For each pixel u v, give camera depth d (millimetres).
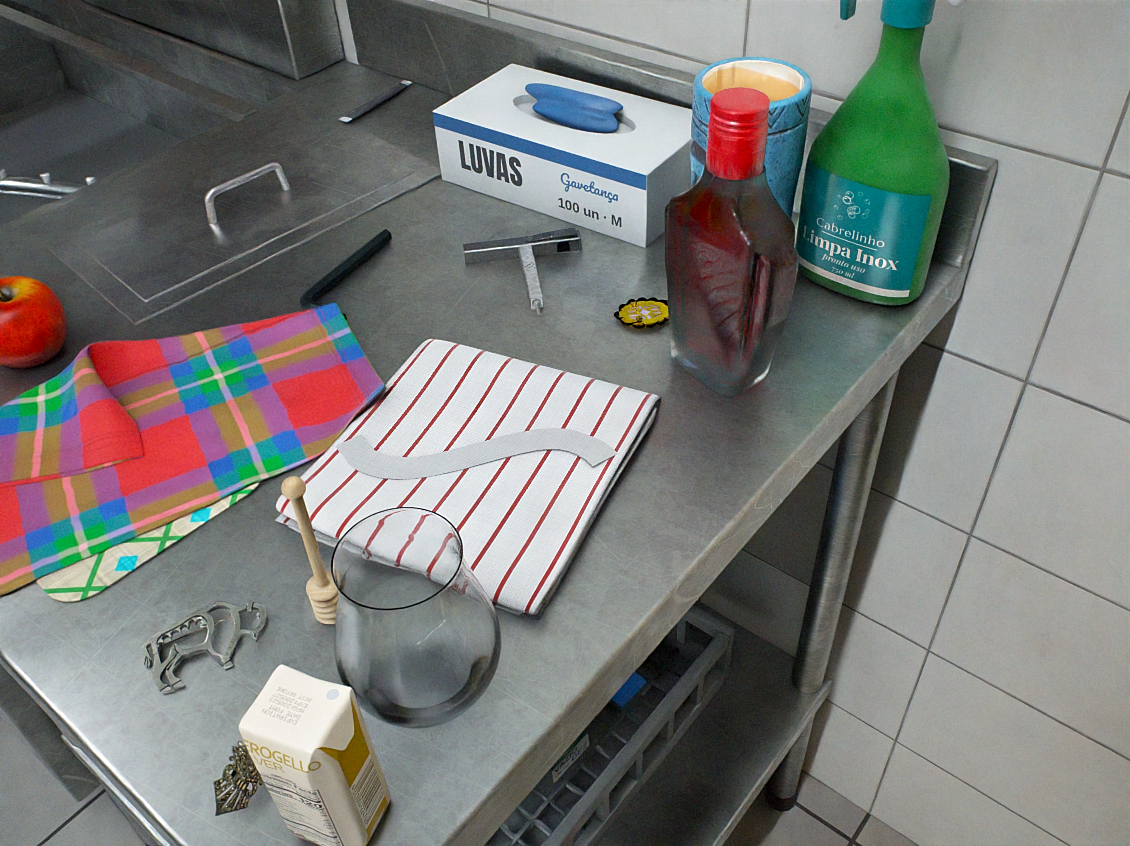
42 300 742
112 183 974
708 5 841
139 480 662
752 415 686
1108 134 693
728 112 573
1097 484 856
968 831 1263
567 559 585
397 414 688
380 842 478
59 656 566
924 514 1007
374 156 978
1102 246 740
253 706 419
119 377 742
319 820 441
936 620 1083
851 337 743
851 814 1393
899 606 1109
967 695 1119
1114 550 883
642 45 908
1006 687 1071
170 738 525
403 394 701
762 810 1404
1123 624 922
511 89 925
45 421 704
